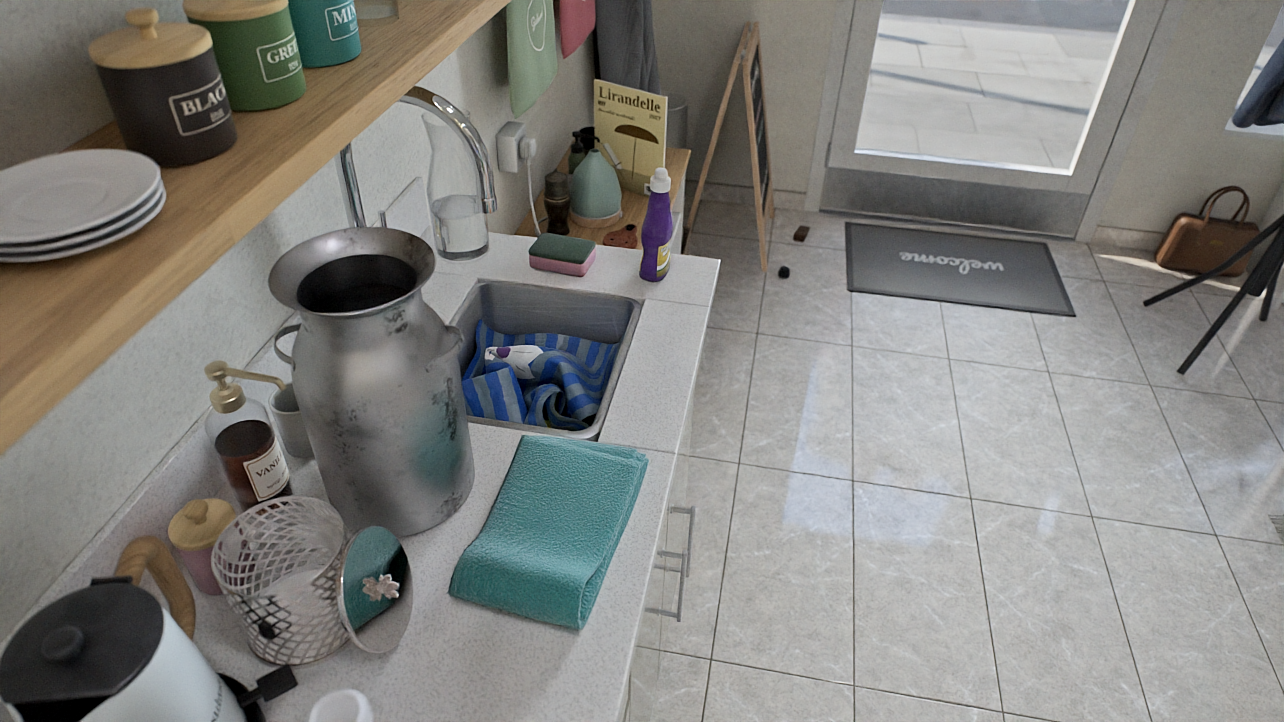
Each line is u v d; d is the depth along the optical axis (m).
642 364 1.144
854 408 2.431
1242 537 2.072
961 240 3.198
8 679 0.556
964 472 2.235
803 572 1.968
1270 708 1.711
